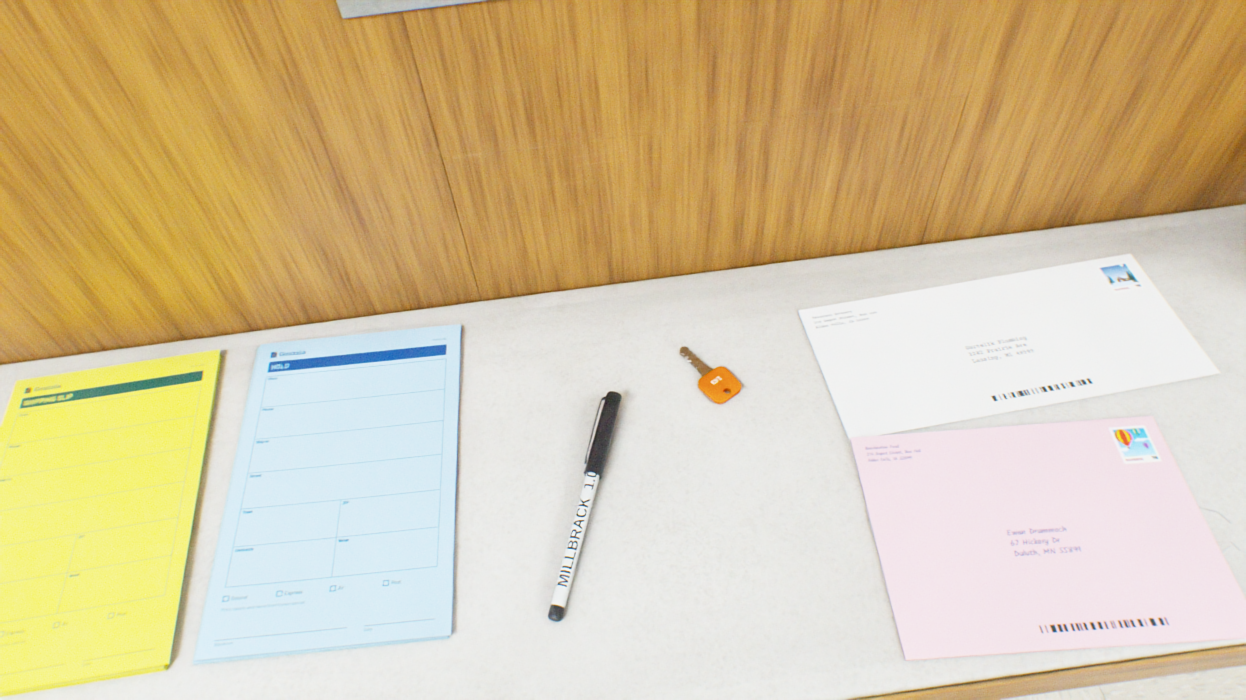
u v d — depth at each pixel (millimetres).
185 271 566
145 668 470
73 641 481
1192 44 515
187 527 519
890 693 444
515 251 588
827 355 571
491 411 562
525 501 521
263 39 444
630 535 504
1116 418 528
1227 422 525
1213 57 525
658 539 501
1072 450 517
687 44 476
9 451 561
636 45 473
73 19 423
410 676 462
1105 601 463
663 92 499
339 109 482
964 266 612
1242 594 460
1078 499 498
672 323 597
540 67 476
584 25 459
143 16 426
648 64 483
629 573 490
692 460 531
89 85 452
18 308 574
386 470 537
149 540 516
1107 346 562
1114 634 452
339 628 477
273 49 449
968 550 484
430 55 463
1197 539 480
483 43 461
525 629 474
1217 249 608
